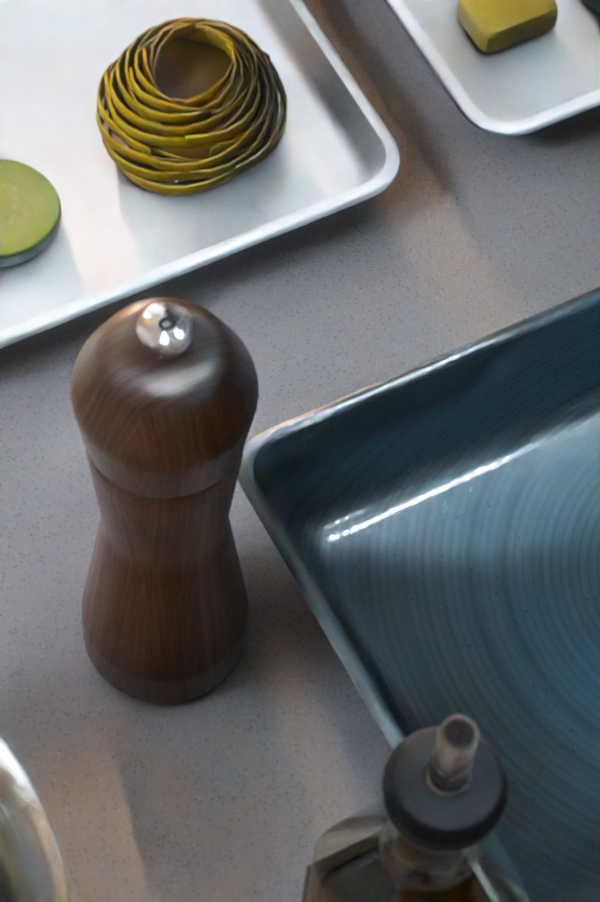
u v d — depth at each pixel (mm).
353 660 782
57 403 888
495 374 854
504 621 846
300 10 958
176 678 811
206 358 682
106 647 808
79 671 836
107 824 809
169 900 797
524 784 816
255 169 940
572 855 804
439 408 852
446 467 871
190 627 788
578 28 982
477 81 966
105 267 915
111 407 682
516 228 935
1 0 976
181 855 805
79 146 942
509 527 864
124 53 934
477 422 867
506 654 839
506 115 958
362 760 824
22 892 724
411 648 839
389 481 864
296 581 797
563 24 983
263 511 807
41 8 975
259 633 846
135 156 923
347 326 910
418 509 866
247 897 798
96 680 834
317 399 894
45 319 882
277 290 917
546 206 941
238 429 692
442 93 966
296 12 958
